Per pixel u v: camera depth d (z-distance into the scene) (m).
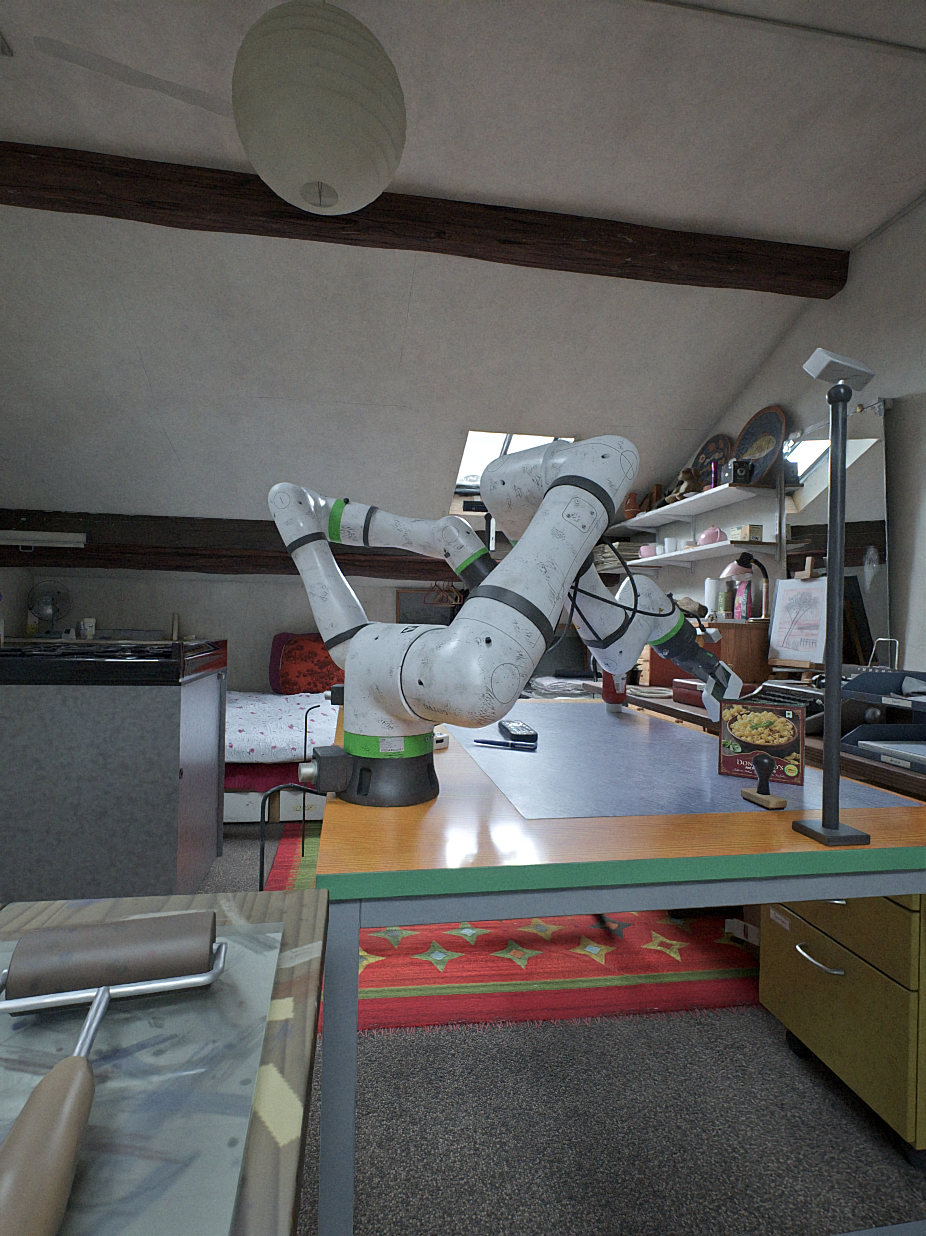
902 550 2.146
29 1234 0.191
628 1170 1.080
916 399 2.105
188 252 2.304
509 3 1.476
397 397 3.018
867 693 1.128
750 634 2.650
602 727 1.509
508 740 1.316
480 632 0.732
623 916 2.015
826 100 1.727
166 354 2.724
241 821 2.822
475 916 0.645
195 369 2.807
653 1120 1.191
